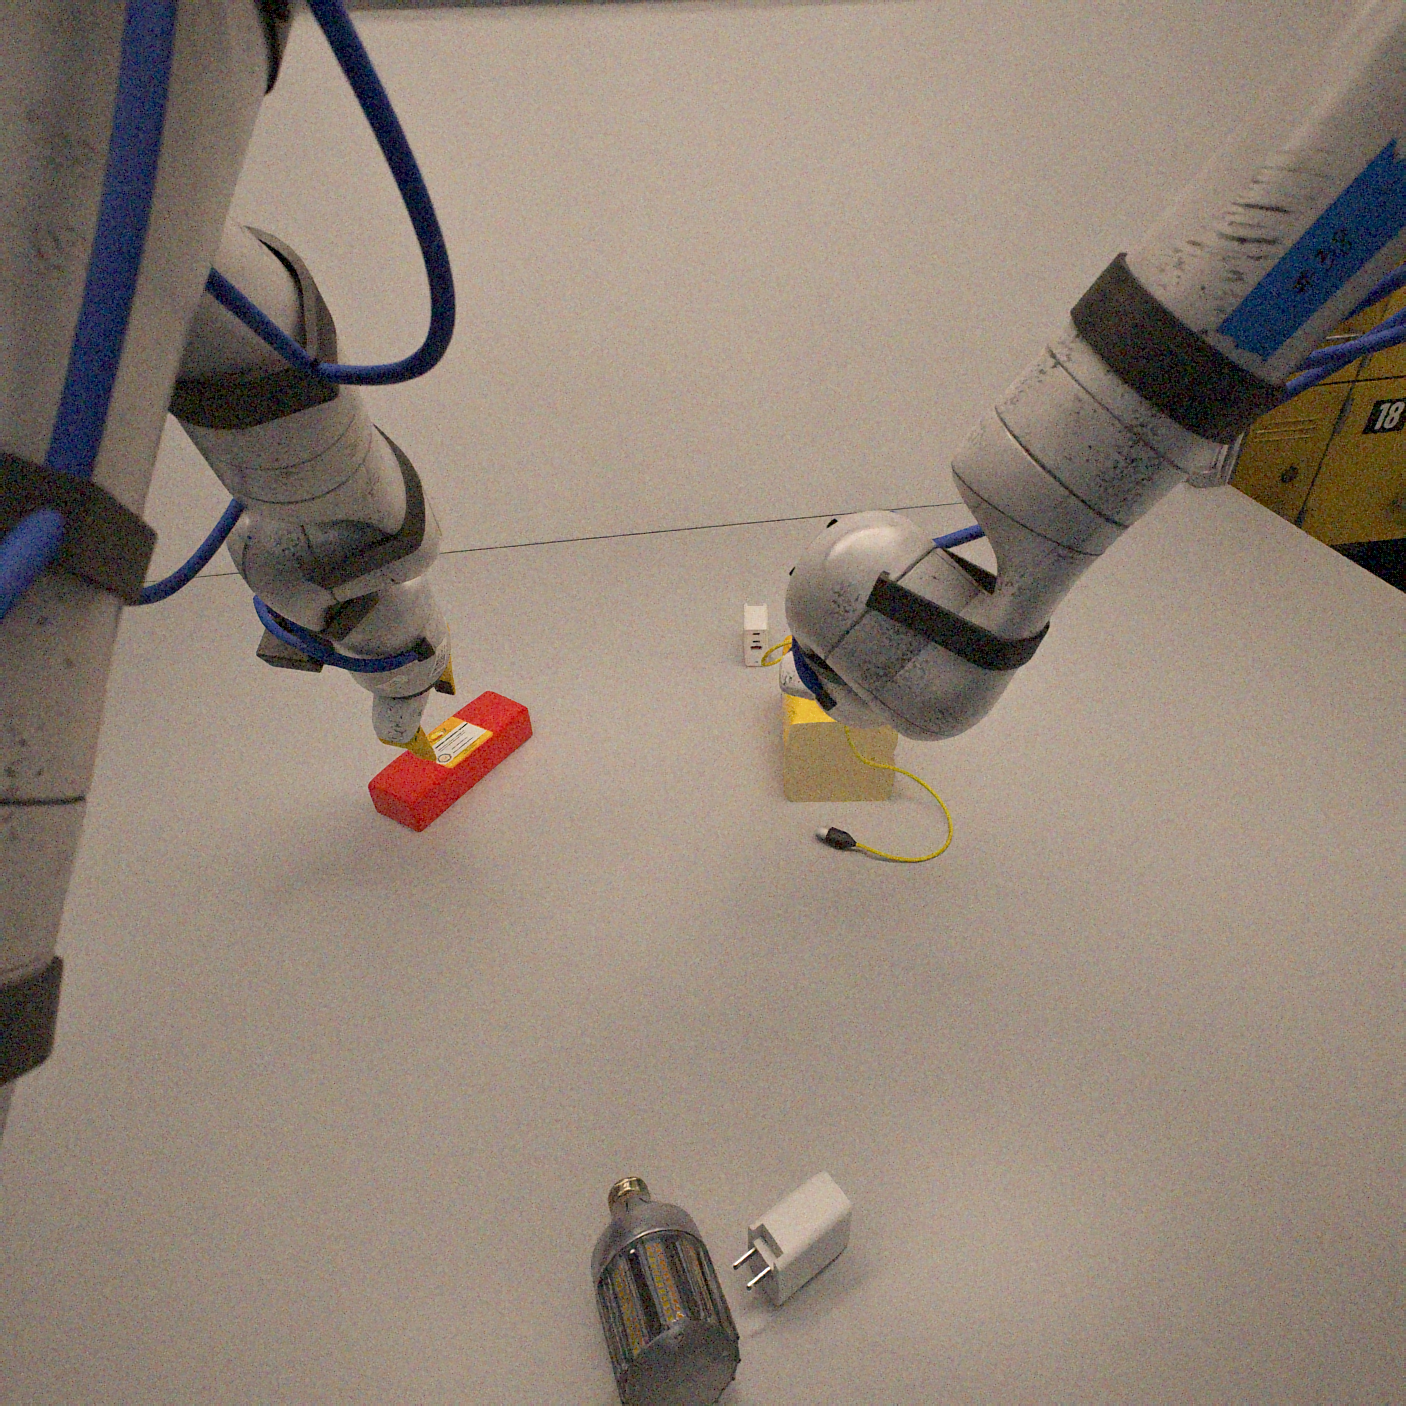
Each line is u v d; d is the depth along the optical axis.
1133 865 0.775
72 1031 0.679
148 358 0.175
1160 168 1.144
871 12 1.004
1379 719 0.924
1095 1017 0.657
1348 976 0.679
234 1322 0.519
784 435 1.281
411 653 0.560
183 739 0.968
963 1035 0.649
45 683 0.157
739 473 1.305
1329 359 0.333
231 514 0.415
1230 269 0.266
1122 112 1.101
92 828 0.859
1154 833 0.805
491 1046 0.655
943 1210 0.553
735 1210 0.557
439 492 1.256
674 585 1.206
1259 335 0.271
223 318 0.294
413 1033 0.666
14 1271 0.548
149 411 0.179
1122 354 0.286
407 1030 0.668
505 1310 0.517
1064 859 0.784
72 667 0.163
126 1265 0.546
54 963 0.180
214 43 0.177
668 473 1.289
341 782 0.901
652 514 1.323
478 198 1.053
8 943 0.156
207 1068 0.649
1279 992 0.669
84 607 0.164
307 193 1.026
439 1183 0.576
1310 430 1.594
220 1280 0.537
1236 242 0.263
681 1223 0.497
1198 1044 0.637
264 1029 0.673
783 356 1.214
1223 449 1.371
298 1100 0.626
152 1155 0.599
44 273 0.149
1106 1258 0.529
